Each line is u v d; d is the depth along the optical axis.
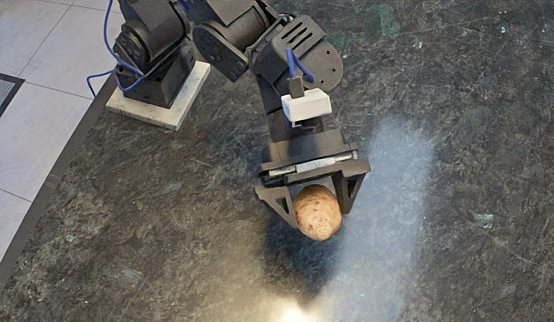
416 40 0.879
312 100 0.399
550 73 0.843
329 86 0.454
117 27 1.923
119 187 0.734
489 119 0.789
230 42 0.492
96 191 0.730
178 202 0.720
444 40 0.880
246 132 0.780
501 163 0.746
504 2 0.941
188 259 0.676
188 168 0.749
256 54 0.484
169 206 0.717
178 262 0.674
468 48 0.871
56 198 0.725
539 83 0.830
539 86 0.826
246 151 0.762
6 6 2.040
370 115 0.794
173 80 0.768
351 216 0.706
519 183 0.727
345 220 0.703
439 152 0.757
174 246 0.686
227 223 0.703
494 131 0.777
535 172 0.737
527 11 0.930
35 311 0.634
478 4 0.935
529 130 0.778
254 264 0.672
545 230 0.686
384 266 0.667
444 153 0.756
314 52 0.456
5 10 2.025
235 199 0.722
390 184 0.730
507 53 0.866
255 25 0.507
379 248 0.680
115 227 0.701
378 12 0.916
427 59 0.855
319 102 0.400
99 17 1.959
